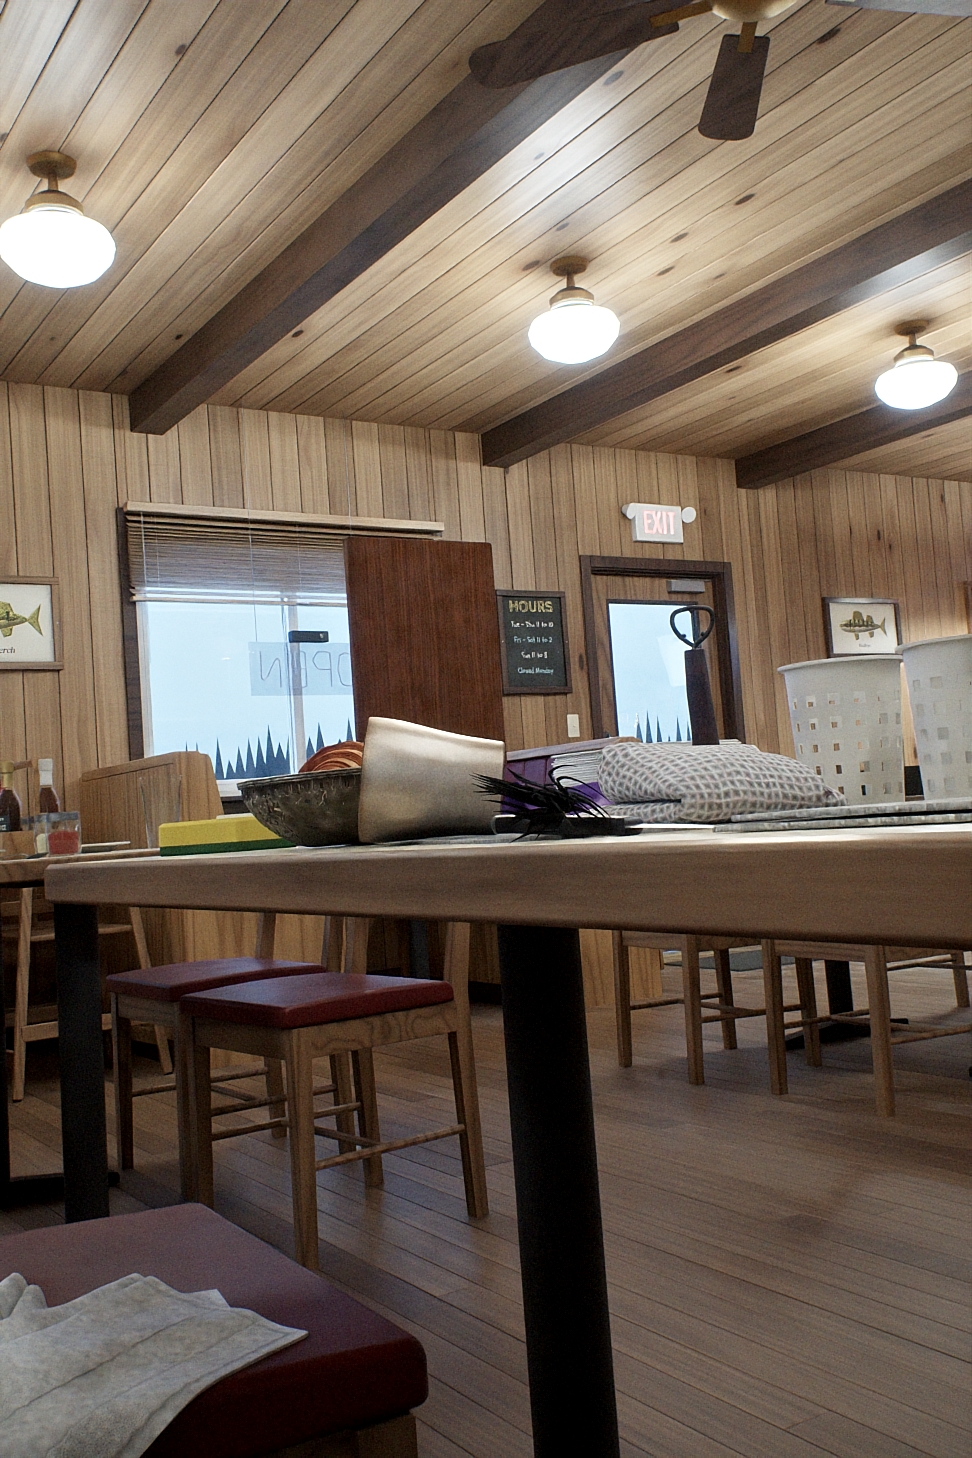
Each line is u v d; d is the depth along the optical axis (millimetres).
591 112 3865
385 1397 838
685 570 7545
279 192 4208
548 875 589
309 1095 2513
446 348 5661
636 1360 1983
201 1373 807
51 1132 3857
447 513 6790
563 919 582
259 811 1019
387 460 6640
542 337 4800
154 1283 933
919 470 8434
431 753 872
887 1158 2980
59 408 5830
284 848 1207
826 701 1261
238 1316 884
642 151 4114
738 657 7684
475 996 5934
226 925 4770
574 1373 1200
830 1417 1768
